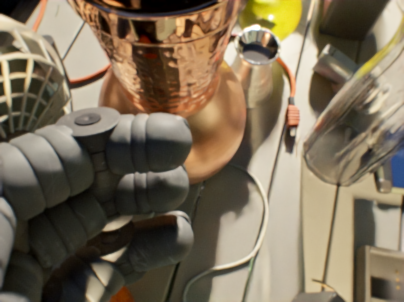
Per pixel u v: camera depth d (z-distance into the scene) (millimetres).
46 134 89
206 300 331
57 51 281
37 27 449
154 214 362
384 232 365
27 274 89
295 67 446
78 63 434
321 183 384
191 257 346
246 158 392
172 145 94
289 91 430
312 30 472
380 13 416
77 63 434
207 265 344
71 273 112
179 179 114
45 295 107
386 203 378
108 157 94
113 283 116
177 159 97
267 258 349
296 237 359
